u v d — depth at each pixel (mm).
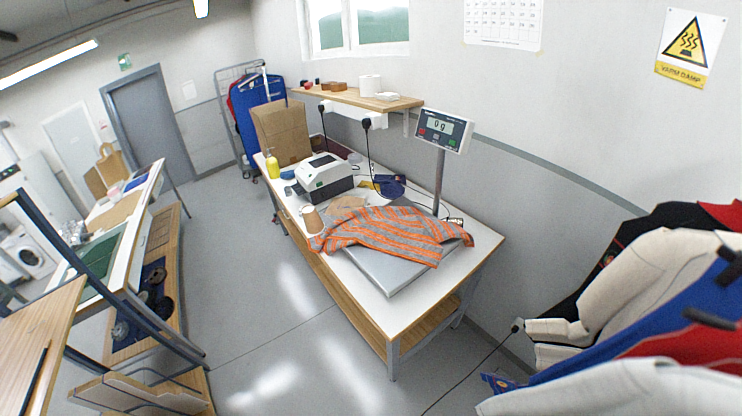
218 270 1914
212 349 1283
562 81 535
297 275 1899
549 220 758
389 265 771
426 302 723
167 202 2961
